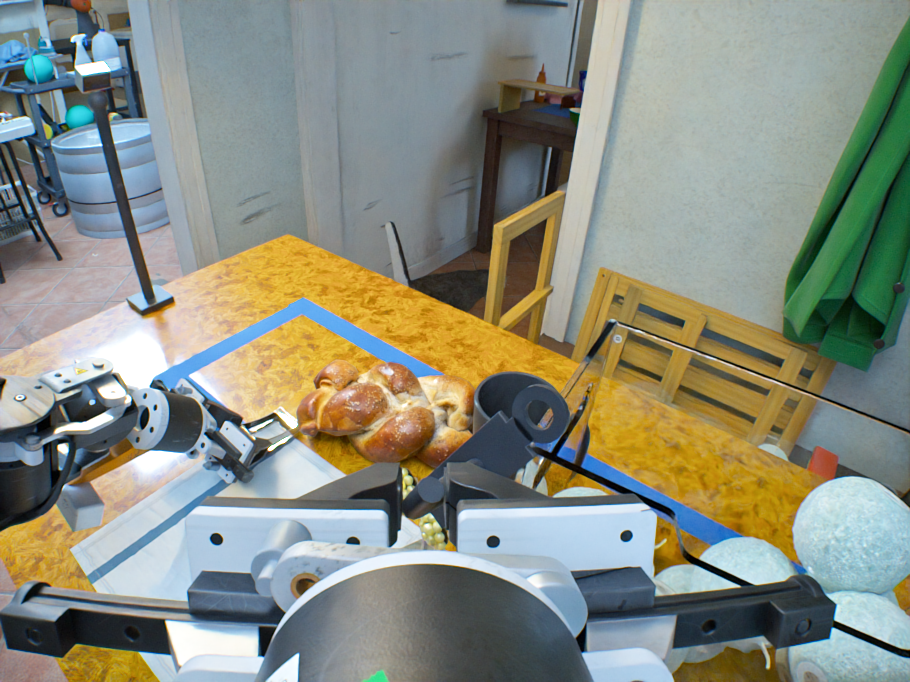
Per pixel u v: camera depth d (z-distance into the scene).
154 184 2.784
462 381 0.617
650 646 0.087
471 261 2.721
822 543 0.284
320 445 0.590
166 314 0.791
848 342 0.843
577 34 2.890
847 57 0.740
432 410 0.576
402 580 0.071
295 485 0.539
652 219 1.086
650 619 0.095
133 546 0.460
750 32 0.814
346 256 2.052
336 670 0.054
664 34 0.903
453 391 0.608
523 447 0.190
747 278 1.015
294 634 0.067
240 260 0.952
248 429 0.602
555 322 1.351
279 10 1.380
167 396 0.443
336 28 1.568
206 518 0.100
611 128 1.051
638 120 1.009
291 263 0.951
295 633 0.067
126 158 2.585
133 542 0.463
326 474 0.555
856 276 0.803
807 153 0.847
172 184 1.380
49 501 0.328
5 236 2.661
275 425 0.610
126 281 2.380
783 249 0.946
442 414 0.574
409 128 2.057
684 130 0.964
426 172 2.266
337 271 0.934
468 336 0.787
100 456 0.400
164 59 1.169
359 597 0.068
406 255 2.388
